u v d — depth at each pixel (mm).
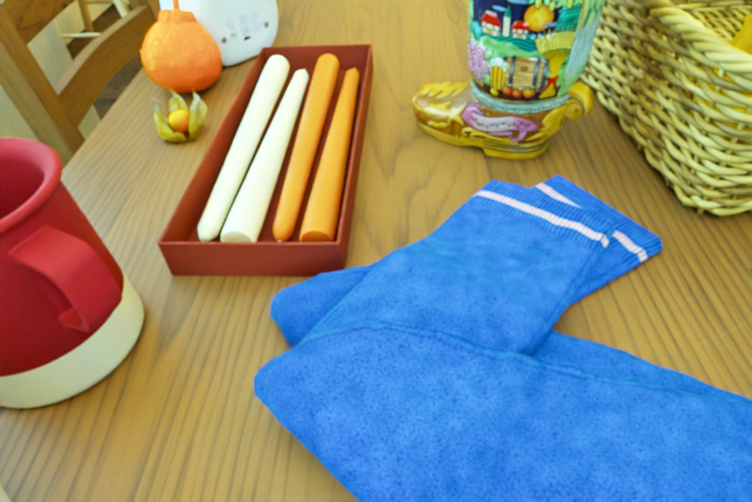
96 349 259
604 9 405
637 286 299
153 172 412
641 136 384
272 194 379
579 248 301
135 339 283
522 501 204
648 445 214
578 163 390
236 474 231
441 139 422
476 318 256
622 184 369
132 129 465
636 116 387
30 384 247
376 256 328
